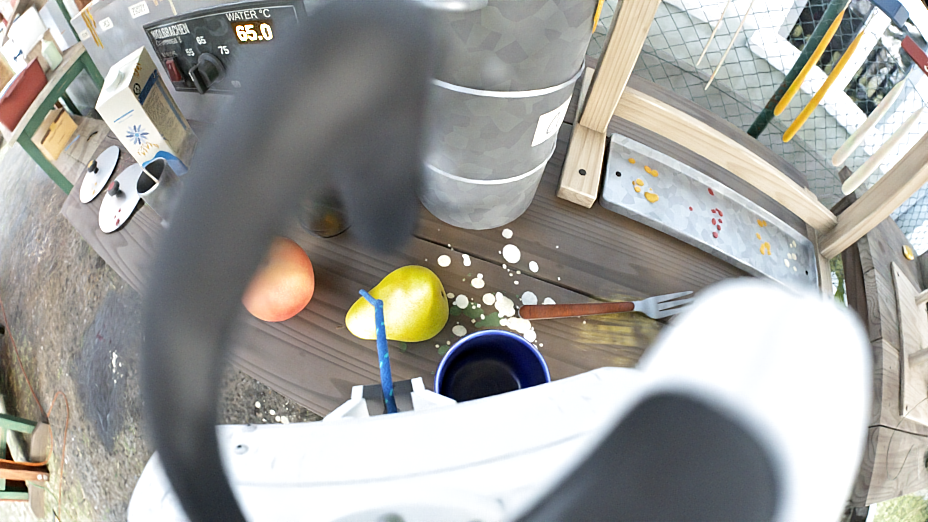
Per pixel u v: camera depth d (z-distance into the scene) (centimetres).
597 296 37.2
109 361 92.8
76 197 40.8
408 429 11.6
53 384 80.9
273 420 93.9
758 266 39.2
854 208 30.0
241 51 28.0
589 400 12.1
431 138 28.3
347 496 6.8
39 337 88.2
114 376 90.8
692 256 39.6
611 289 37.5
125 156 44.3
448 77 21.6
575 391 12.8
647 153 44.7
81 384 85.5
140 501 5.8
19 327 86.3
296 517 7.1
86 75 120.8
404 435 11.3
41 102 49.4
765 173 37.2
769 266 39.3
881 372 22.9
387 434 11.3
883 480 15.0
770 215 41.5
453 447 10.5
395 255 38.1
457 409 12.7
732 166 39.8
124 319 100.9
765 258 39.8
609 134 46.7
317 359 33.4
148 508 5.6
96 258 110.4
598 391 12.5
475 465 9.7
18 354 79.4
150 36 26.2
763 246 40.3
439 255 38.3
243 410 94.1
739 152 37.2
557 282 37.6
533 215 40.6
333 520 6.3
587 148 42.1
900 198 19.3
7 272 98.5
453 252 38.5
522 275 37.8
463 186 32.3
